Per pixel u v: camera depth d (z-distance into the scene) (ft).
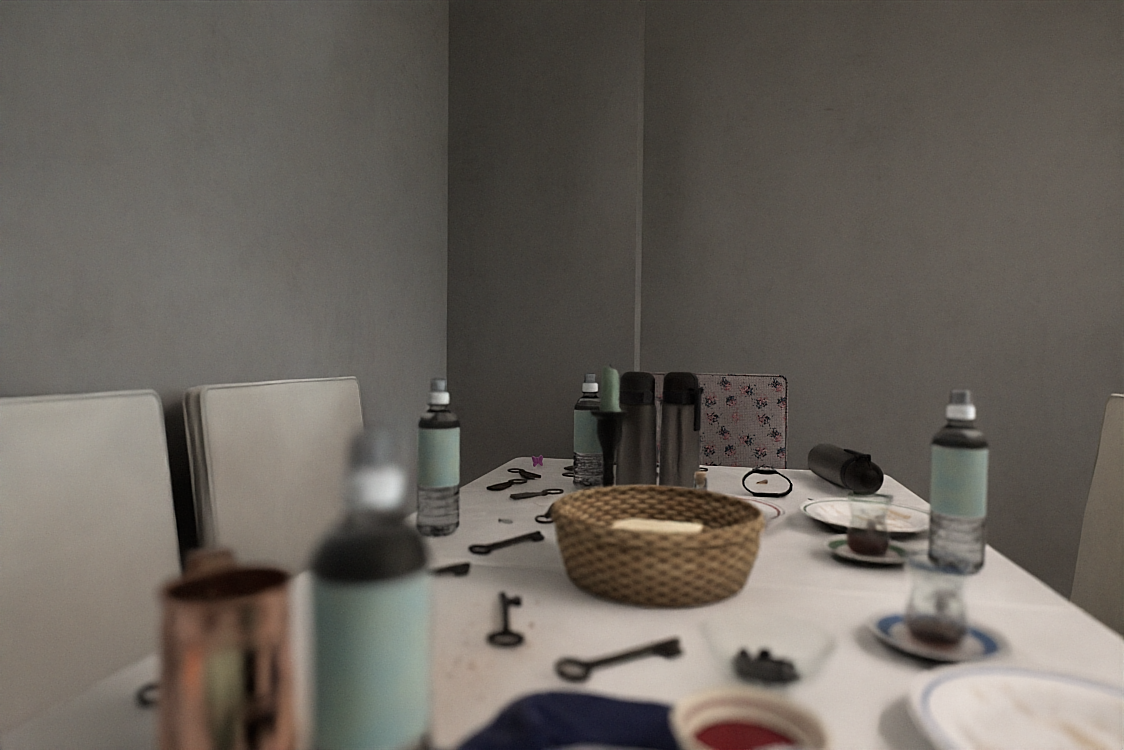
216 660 1.283
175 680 1.285
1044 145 6.855
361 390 5.798
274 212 4.605
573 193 7.287
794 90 7.339
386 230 6.186
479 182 7.505
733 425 6.466
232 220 4.205
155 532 3.120
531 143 7.367
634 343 7.211
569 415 7.374
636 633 2.169
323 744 1.100
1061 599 2.515
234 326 4.240
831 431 7.370
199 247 3.939
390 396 6.325
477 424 7.599
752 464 6.396
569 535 2.504
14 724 2.406
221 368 4.135
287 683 1.394
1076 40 6.766
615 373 3.424
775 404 6.406
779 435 6.369
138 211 3.517
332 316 5.333
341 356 5.474
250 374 4.396
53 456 2.663
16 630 2.447
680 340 7.680
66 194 3.124
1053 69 6.816
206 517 3.520
